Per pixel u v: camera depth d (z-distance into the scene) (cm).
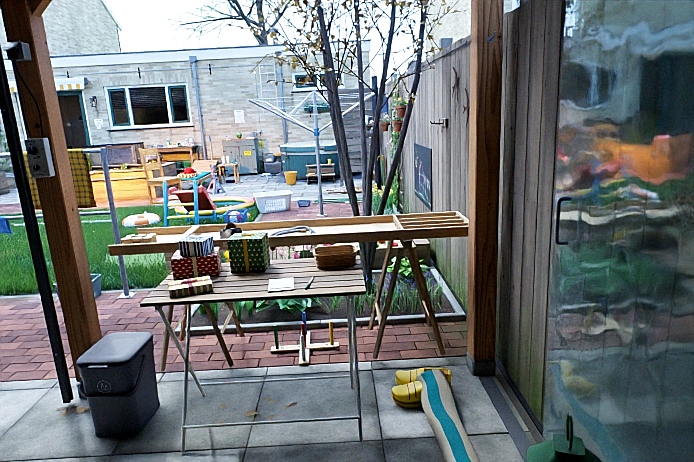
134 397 222.9
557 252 188.9
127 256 532.8
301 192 909.1
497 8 218.0
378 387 255.3
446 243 389.2
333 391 253.8
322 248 234.5
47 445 222.8
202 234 297.0
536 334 214.2
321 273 216.7
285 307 337.4
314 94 653.3
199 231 301.6
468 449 192.8
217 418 236.1
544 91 192.6
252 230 300.5
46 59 227.1
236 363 288.3
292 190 938.9
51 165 229.1
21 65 220.2
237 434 223.4
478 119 229.4
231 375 274.9
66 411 247.9
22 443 225.2
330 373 271.5
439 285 360.8
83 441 224.3
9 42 212.4
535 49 199.2
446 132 367.2
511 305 244.6
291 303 337.4
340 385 259.0
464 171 321.4
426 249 434.0
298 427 226.0
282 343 310.4
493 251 245.0
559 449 101.3
